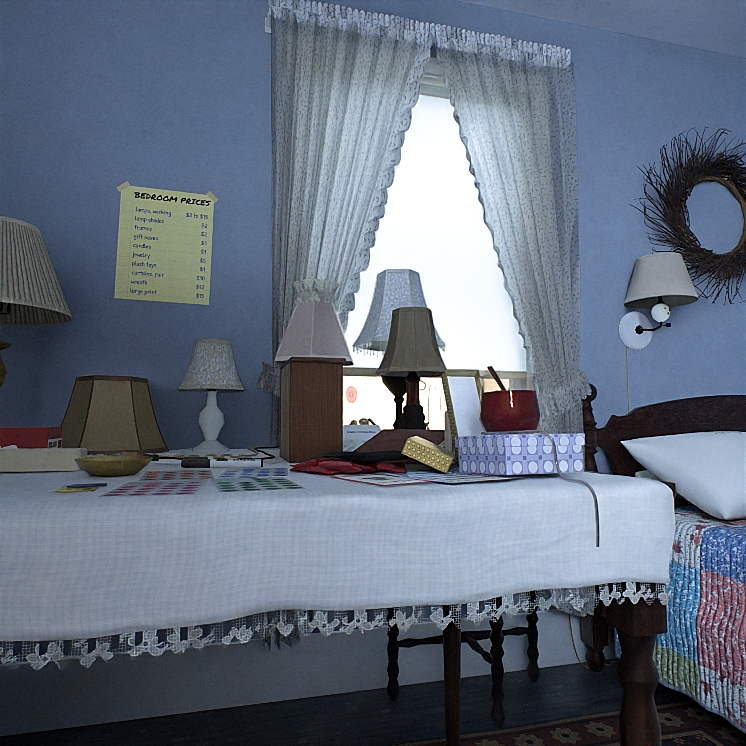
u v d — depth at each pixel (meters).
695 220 2.326
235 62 1.888
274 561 0.600
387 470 0.935
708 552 1.532
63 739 1.544
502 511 0.672
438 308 2.064
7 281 1.265
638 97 2.301
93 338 1.711
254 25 1.914
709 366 2.287
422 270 2.059
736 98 2.433
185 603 0.572
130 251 1.756
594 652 1.953
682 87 2.363
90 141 1.752
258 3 1.924
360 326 1.983
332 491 0.655
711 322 2.307
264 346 1.839
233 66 1.885
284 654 1.765
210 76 1.863
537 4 2.144
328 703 1.737
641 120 2.296
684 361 2.257
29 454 0.902
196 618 0.574
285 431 1.162
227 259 1.831
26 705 1.579
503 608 0.664
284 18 1.855
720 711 1.456
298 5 1.871
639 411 2.084
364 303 1.993
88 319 1.711
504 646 1.953
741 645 1.394
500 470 0.774
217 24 1.882
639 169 2.274
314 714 1.672
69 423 1.369
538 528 0.681
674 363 2.244
